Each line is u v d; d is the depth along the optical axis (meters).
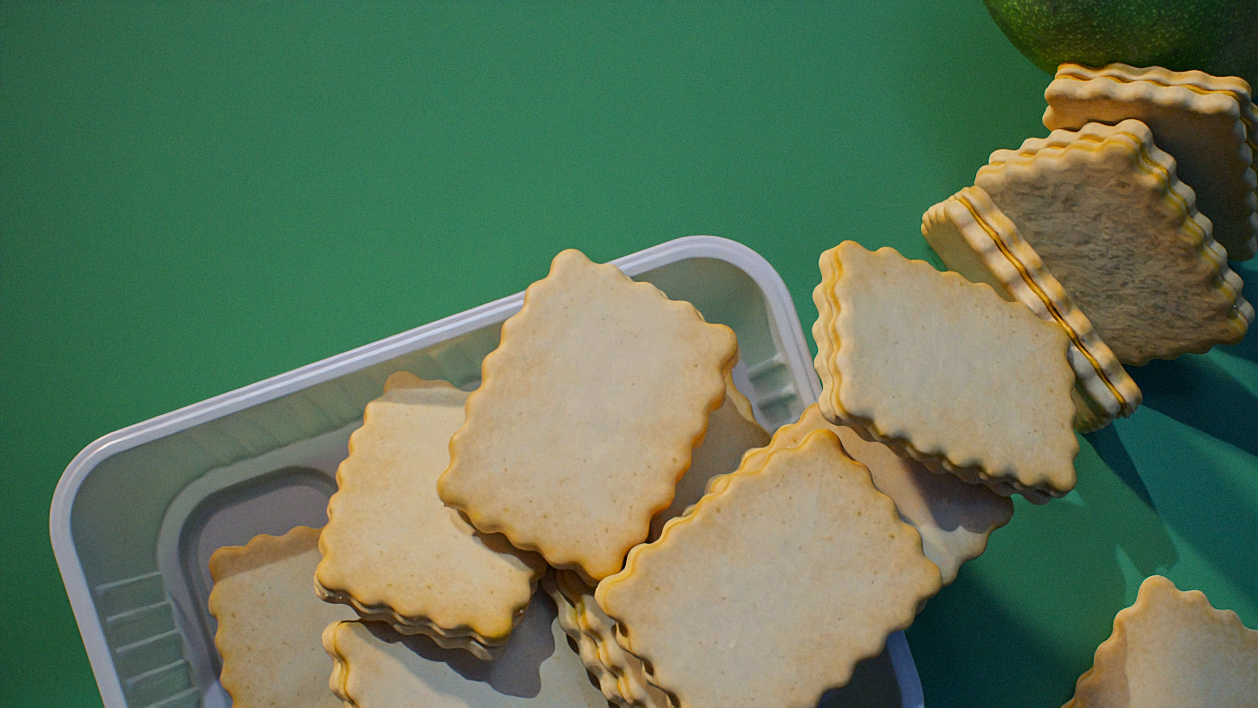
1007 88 0.858
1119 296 0.828
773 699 0.758
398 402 0.793
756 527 0.761
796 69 0.858
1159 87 0.793
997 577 0.853
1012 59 0.859
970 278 0.835
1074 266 0.827
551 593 0.779
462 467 0.765
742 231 0.857
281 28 0.858
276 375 0.855
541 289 0.775
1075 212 0.813
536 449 0.768
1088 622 0.853
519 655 0.778
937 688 0.852
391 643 0.767
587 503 0.767
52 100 0.857
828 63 0.858
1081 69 0.800
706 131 0.858
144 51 0.858
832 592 0.762
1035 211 0.819
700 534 0.759
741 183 0.857
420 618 0.759
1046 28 0.795
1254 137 0.803
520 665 0.778
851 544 0.764
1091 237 0.817
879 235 0.857
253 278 0.856
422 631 0.765
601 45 0.858
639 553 0.758
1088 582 0.854
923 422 0.759
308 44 0.858
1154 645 0.841
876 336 0.764
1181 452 0.855
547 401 0.771
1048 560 0.854
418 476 0.781
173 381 0.855
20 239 0.856
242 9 0.858
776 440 0.776
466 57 0.858
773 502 0.762
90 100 0.857
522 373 0.771
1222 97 0.788
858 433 0.760
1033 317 0.796
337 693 0.767
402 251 0.856
